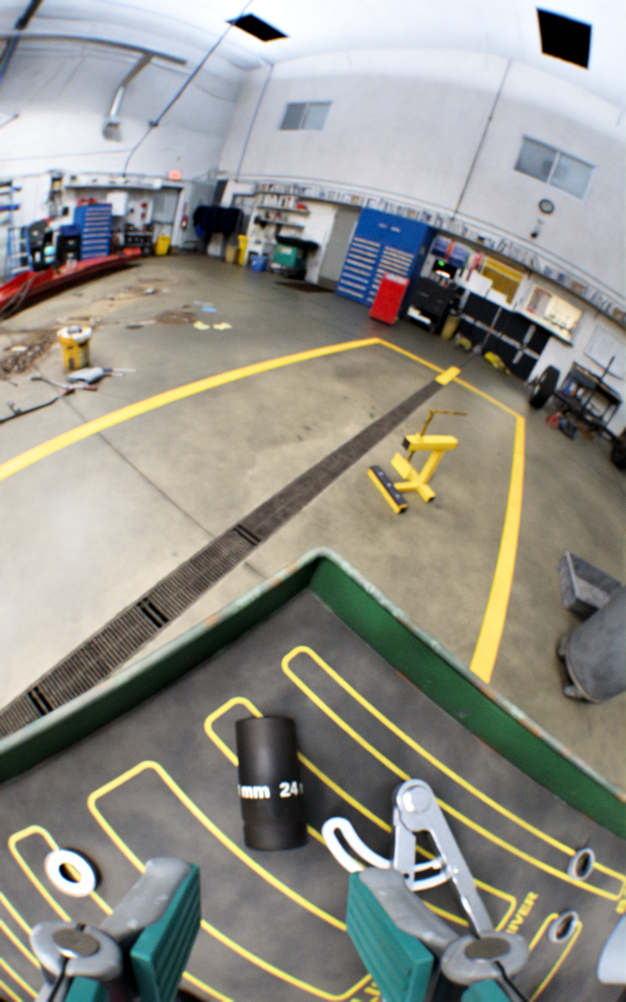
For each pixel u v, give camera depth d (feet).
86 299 10.675
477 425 9.902
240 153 20.546
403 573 4.666
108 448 4.857
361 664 0.757
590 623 3.583
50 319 8.474
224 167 22.030
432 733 0.651
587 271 13.936
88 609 3.005
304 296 18.555
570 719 3.281
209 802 0.442
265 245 23.599
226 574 3.911
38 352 6.577
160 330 9.138
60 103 6.951
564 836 0.415
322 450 6.371
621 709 3.432
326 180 19.257
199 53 9.818
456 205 16.257
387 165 16.636
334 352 11.092
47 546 3.316
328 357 10.509
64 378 6.003
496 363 18.889
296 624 0.797
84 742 0.440
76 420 5.121
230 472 5.243
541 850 0.395
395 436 7.618
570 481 9.332
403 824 0.442
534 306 17.507
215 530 4.342
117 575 3.425
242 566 4.059
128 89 9.644
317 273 24.262
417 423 8.531
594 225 11.913
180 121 15.433
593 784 0.433
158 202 20.843
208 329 10.002
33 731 0.310
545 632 4.429
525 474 8.410
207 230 24.791
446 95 10.989
